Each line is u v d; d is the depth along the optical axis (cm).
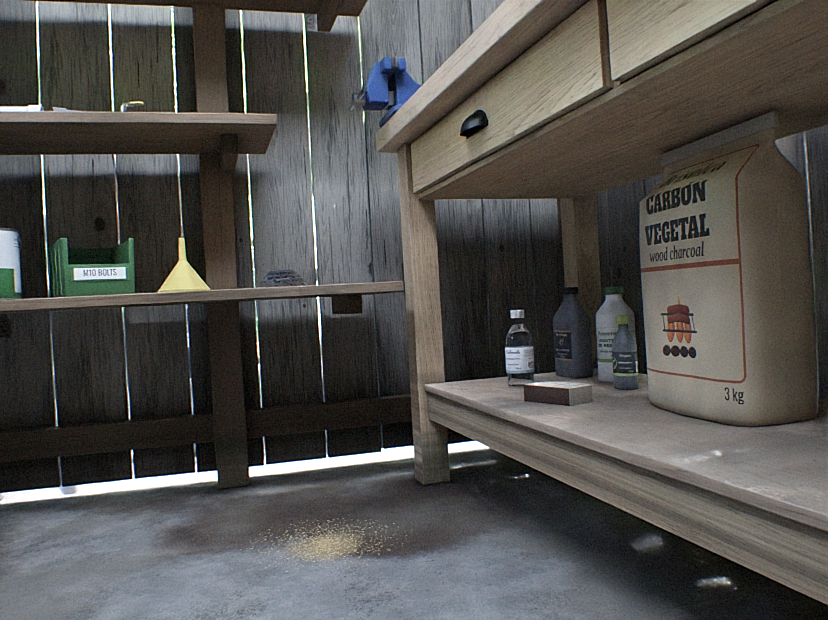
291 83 186.5
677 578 104.0
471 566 114.2
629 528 127.7
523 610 96.8
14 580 116.3
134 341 174.7
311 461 202.4
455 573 111.6
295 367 186.5
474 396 141.4
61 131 144.1
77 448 165.9
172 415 177.2
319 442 188.2
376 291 156.4
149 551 128.9
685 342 105.2
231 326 173.8
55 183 169.4
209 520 146.9
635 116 96.4
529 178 144.4
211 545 130.9
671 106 91.7
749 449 82.5
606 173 142.8
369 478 176.0
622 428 100.1
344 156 190.5
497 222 203.7
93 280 145.1
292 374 186.2
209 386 179.8
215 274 172.7
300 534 135.1
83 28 171.3
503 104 114.3
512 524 134.2
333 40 189.8
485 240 202.6
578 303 163.4
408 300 170.0
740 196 94.3
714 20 66.6
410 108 144.9
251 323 183.0
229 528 140.8
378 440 192.8
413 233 166.3
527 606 98.0
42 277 168.6
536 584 105.4
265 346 184.2
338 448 189.6
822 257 128.2
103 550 130.3
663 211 109.0
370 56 192.9
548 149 116.0
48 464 168.7
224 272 173.3
